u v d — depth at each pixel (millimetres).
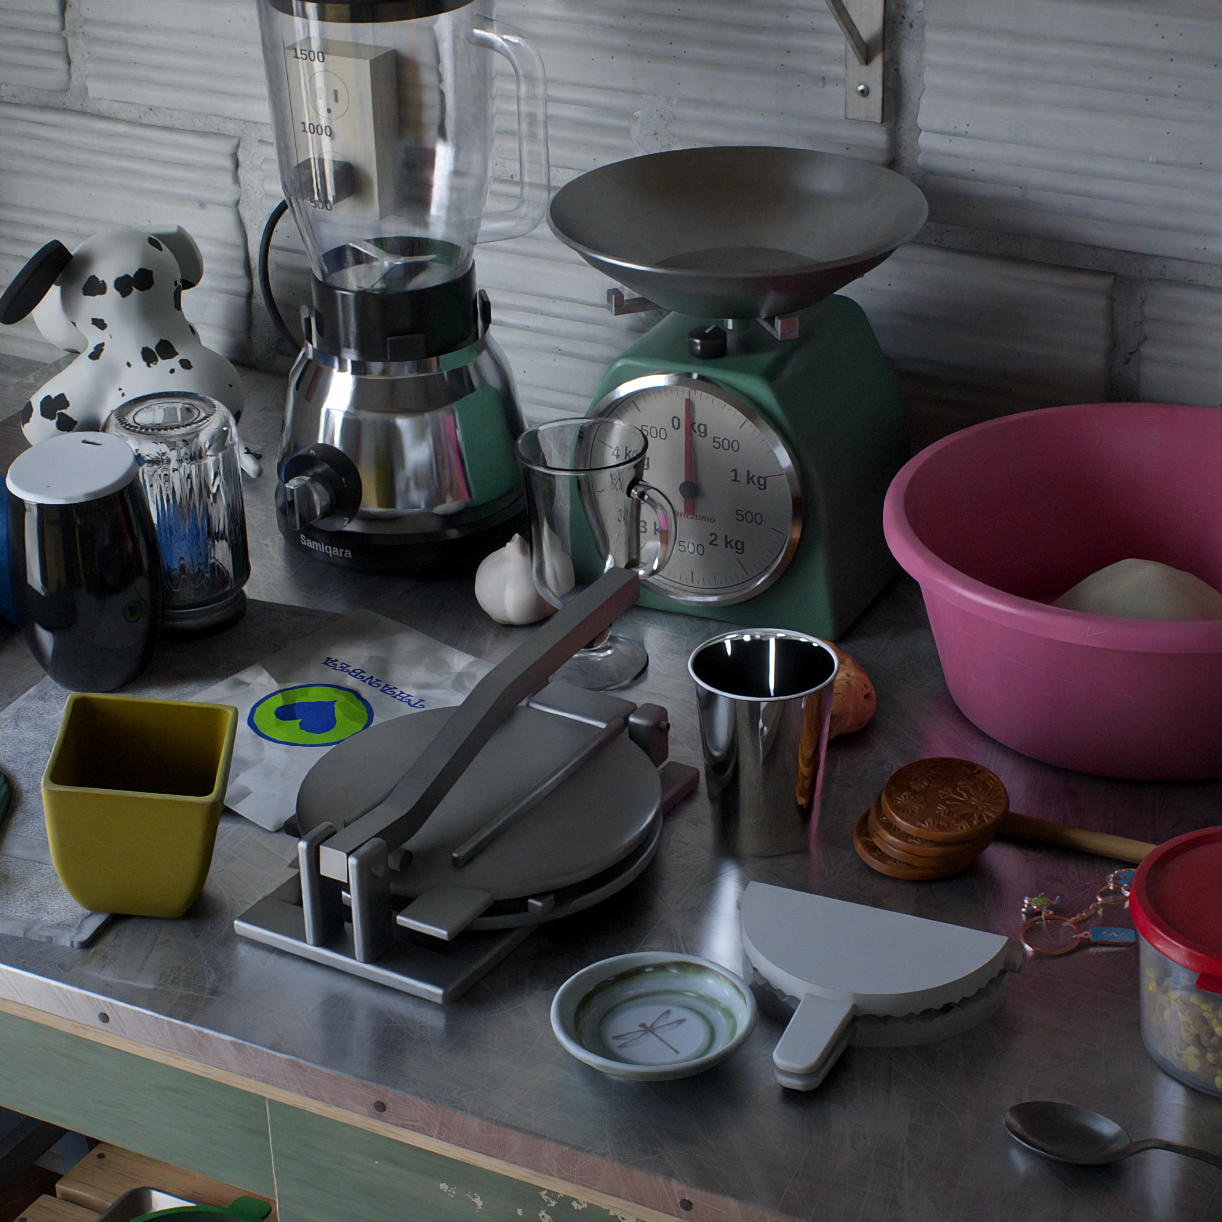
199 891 1448
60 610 1628
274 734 1626
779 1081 1321
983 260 1802
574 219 1721
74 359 2148
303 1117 1420
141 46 2055
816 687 1462
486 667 1697
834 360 1722
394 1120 1346
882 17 1762
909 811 1486
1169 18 1681
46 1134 2431
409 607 1773
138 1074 1497
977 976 1356
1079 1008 1381
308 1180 1438
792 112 1826
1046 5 1713
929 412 1867
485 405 1785
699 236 1767
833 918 1394
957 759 1519
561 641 1524
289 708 1652
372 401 1762
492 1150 1322
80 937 1450
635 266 1612
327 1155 1423
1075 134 1739
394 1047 1367
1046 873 1487
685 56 1847
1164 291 1753
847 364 1734
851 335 1746
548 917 1433
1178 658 1497
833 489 1688
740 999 1360
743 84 1834
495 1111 1321
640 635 1733
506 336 2004
